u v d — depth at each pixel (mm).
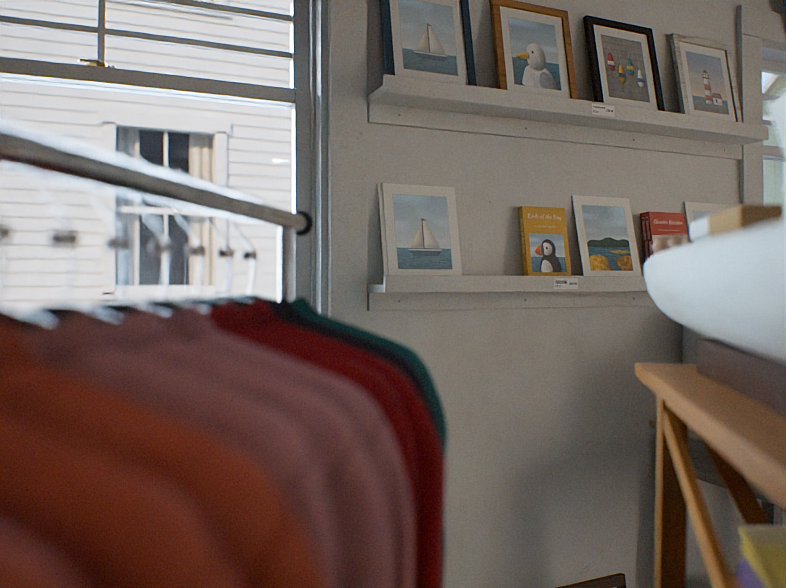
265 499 309
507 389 1779
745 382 741
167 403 396
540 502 1819
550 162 1836
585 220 1859
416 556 641
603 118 1771
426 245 1648
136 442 320
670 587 969
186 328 549
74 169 496
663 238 1068
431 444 641
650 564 1974
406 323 1664
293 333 676
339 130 1577
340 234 1577
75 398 332
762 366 690
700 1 2063
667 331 2000
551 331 1835
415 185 1668
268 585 307
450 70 1658
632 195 1949
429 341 1689
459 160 1724
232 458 315
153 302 636
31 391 335
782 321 438
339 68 1578
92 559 251
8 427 268
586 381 1881
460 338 1724
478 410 1744
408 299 1648
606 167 1912
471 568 1734
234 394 399
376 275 1632
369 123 1627
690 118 1889
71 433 326
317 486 386
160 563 246
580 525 1872
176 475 313
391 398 593
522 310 1799
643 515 1963
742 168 2111
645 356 1966
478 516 1742
